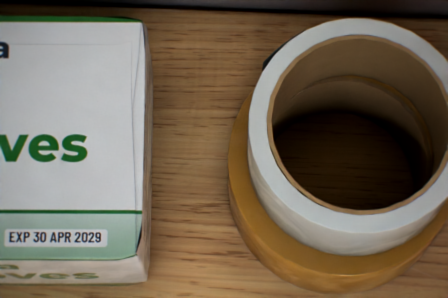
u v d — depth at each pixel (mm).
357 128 682
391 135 679
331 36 593
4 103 616
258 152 578
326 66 621
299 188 573
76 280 641
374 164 676
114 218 601
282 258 616
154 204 670
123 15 699
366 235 573
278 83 587
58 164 608
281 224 609
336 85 644
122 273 626
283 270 638
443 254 663
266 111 583
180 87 688
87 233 599
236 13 699
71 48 624
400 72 615
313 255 614
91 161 608
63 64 621
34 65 621
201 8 711
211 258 663
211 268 661
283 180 575
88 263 604
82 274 627
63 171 607
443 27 697
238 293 658
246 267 661
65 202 603
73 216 601
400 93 636
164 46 694
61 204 603
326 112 683
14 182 606
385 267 613
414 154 658
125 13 699
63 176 606
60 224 600
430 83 595
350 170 675
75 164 608
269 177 575
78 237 599
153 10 700
